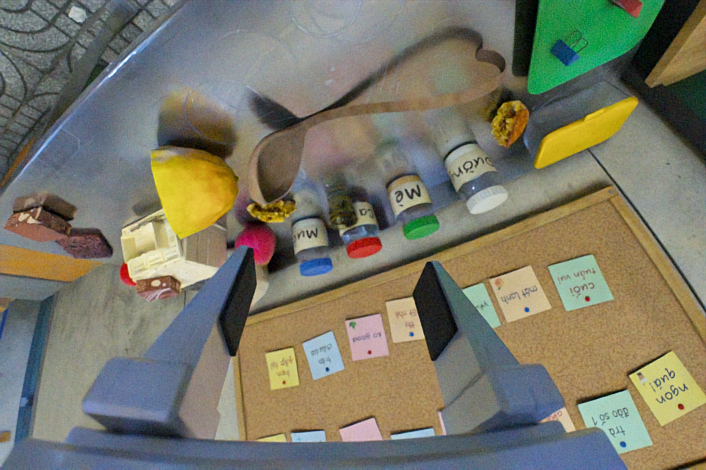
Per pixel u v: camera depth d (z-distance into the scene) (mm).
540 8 214
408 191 444
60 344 953
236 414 535
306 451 51
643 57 435
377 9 207
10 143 895
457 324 80
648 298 333
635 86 428
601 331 345
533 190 467
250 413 512
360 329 489
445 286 92
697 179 360
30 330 1823
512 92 337
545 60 293
